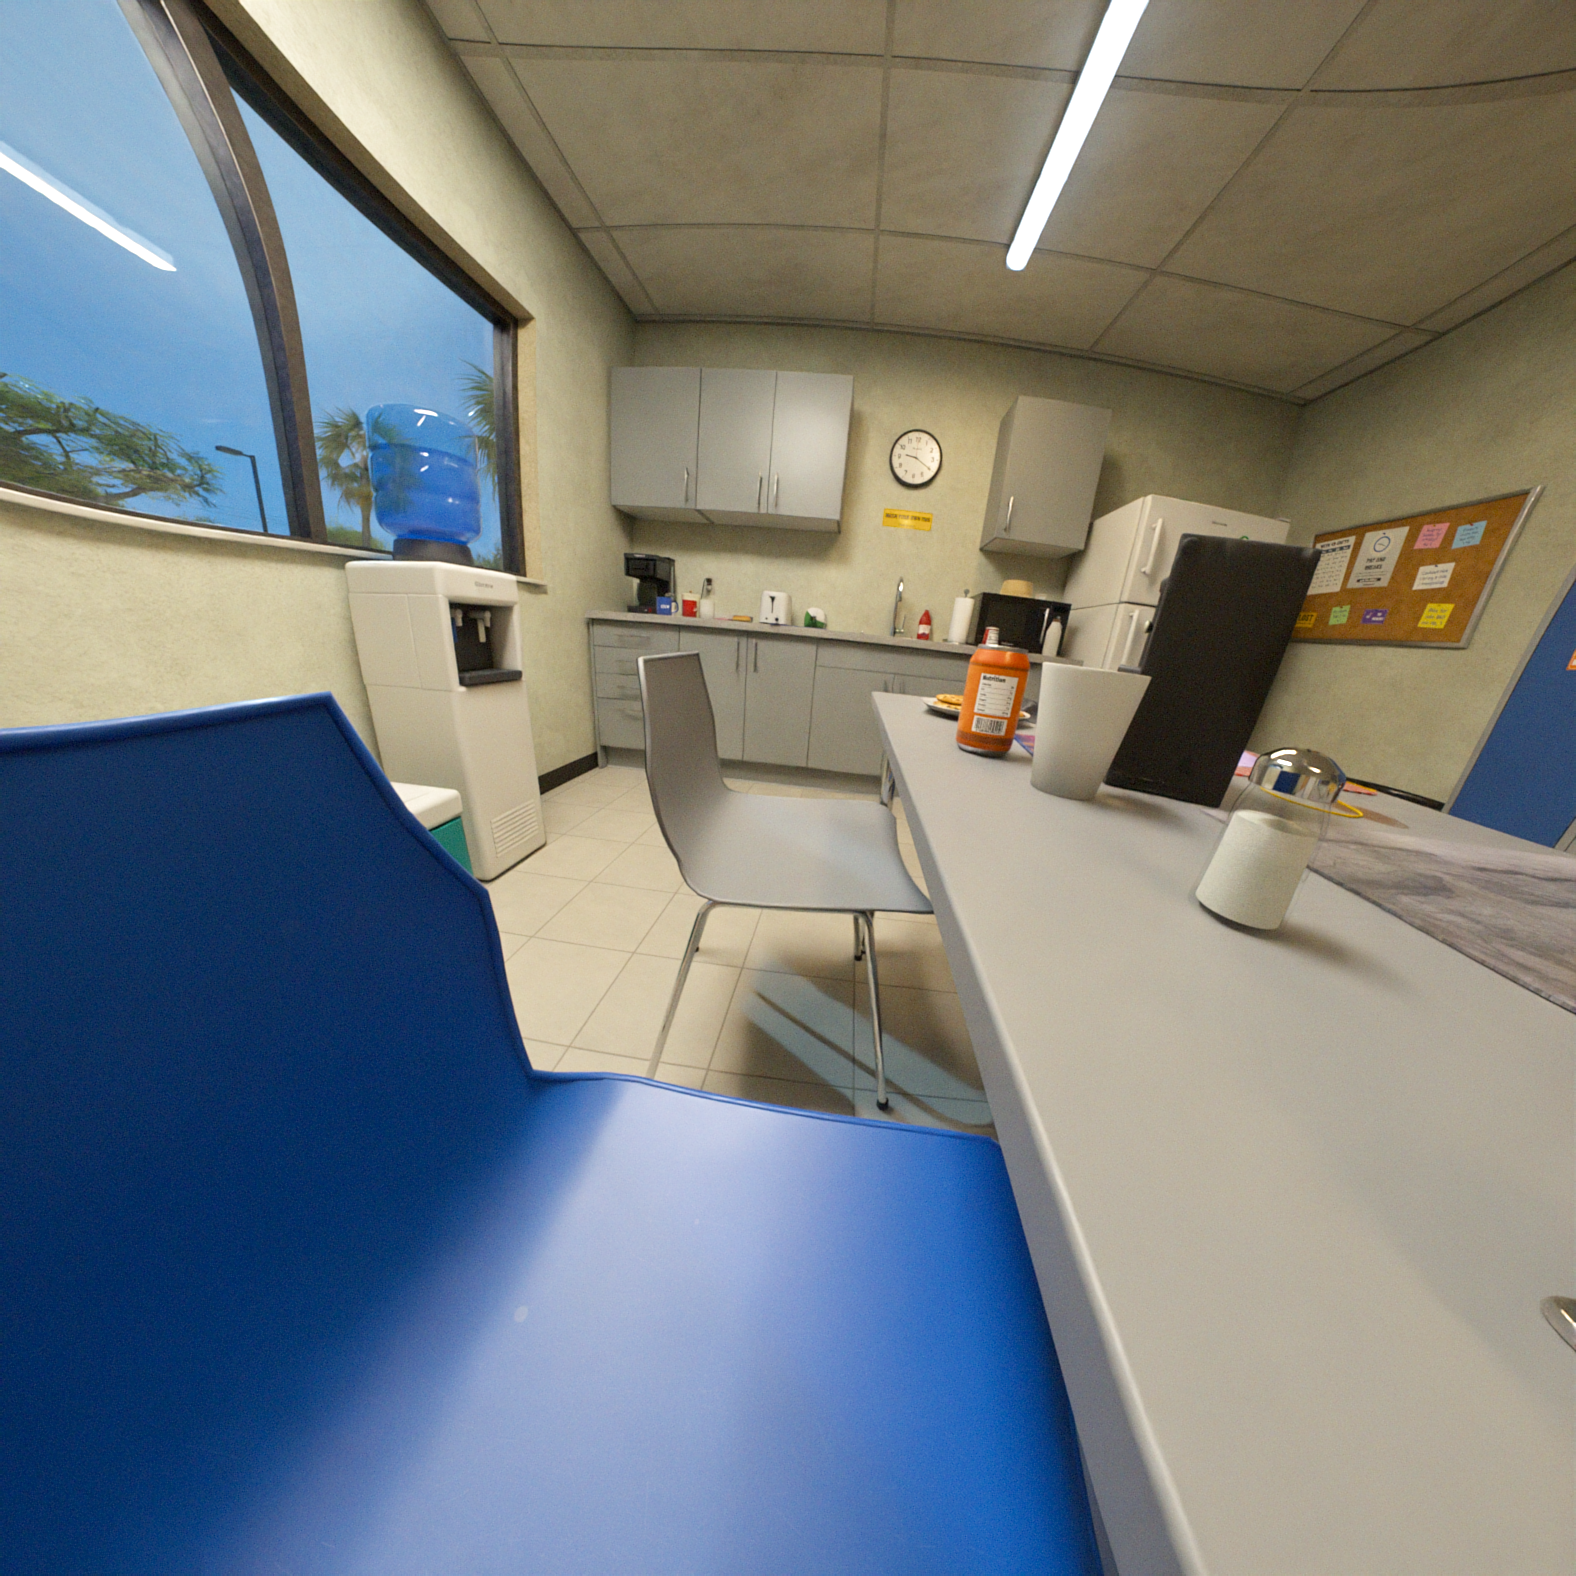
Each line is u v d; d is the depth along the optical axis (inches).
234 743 6.57
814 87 41.44
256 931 6.97
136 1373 5.45
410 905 9.66
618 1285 9.67
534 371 63.34
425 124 38.83
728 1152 12.62
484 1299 8.83
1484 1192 3.34
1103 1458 2.30
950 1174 12.33
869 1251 10.70
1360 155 41.14
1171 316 68.76
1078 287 66.67
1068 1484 7.33
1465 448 56.61
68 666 24.40
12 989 4.61
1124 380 85.88
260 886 7.03
